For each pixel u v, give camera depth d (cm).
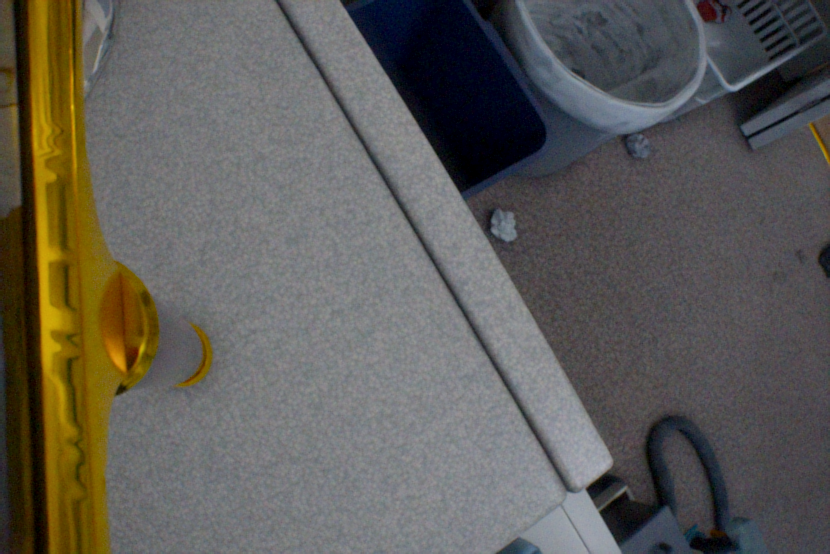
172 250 19.1
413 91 110.3
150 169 19.2
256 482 18.7
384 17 87.6
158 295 18.8
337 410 19.6
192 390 18.6
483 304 21.3
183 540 17.8
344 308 20.2
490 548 20.2
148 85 19.6
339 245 20.4
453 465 20.3
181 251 19.1
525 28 83.9
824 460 136.0
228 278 19.4
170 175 19.4
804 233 143.5
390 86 21.7
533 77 87.4
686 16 93.9
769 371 134.3
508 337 21.4
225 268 19.4
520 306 21.6
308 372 19.6
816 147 150.0
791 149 146.8
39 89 5.3
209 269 19.3
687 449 125.7
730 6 141.3
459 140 105.9
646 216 130.9
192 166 19.6
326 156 20.7
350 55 21.5
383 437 19.9
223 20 20.5
